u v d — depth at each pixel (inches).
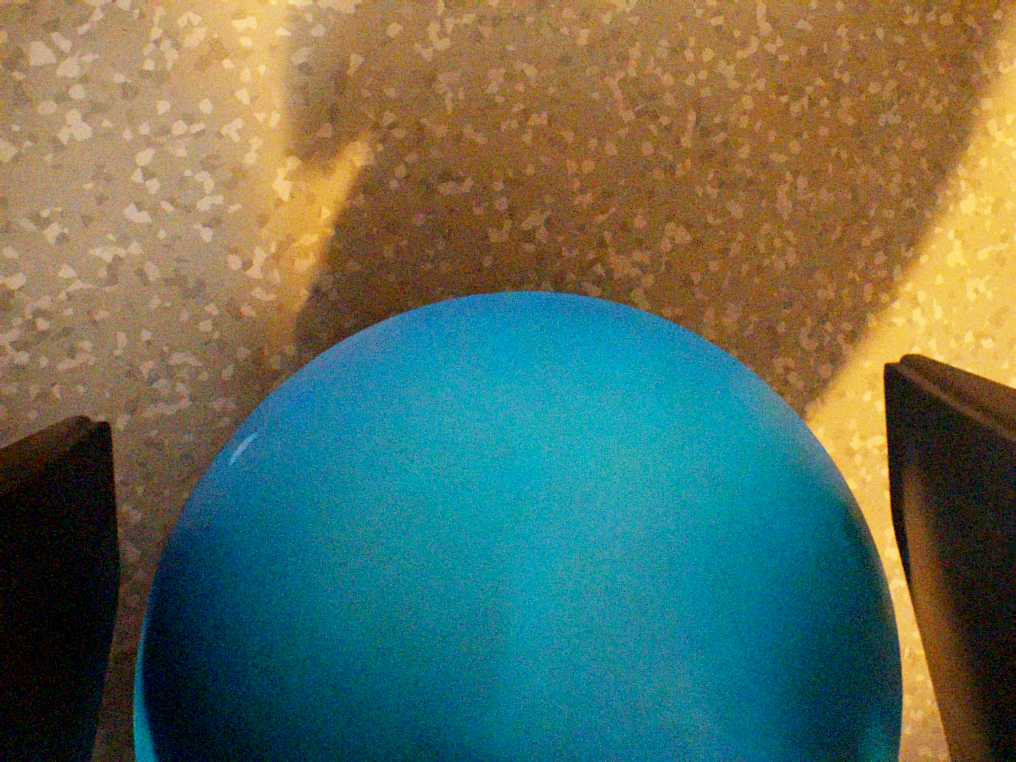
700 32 5.32
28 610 3.16
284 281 4.78
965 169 5.84
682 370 3.77
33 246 4.46
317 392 3.74
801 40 5.49
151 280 4.61
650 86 5.25
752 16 5.40
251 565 3.40
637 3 5.21
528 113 5.07
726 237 5.43
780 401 4.03
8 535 3.08
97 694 3.58
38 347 4.49
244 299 4.73
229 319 4.71
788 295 5.55
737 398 3.79
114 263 4.56
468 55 4.97
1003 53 5.87
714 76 5.35
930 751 6.00
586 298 4.14
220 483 3.71
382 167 4.88
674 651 3.17
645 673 3.13
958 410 3.36
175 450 4.68
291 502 3.44
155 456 4.65
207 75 4.63
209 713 3.31
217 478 3.75
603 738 3.04
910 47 5.69
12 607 3.08
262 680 3.24
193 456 4.70
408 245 4.94
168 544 3.83
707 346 4.05
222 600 3.40
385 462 3.41
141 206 4.58
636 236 5.28
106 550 3.72
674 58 5.28
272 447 3.64
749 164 5.44
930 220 5.79
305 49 4.74
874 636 3.63
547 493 3.32
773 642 3.31
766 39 5.43
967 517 3.34
